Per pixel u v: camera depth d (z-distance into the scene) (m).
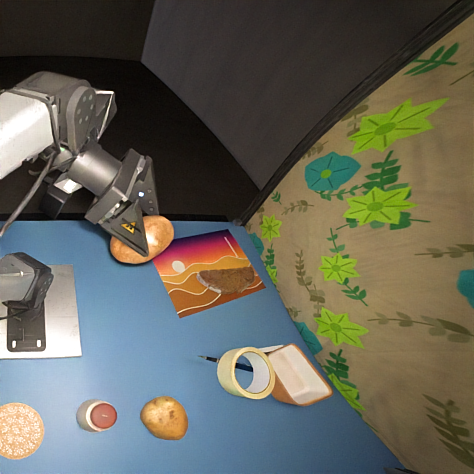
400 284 0.376
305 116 1.606
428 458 0.377
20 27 3.695
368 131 0.407
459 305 0.339
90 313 0.543
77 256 0.628
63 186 0.373
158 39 3.579
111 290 0.578
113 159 0.325
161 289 0.585
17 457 0.365
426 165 0.357
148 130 2.526
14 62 3.834
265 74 1.878
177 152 2.311
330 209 0.458
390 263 0.384
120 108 2.810
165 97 3.200
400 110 0.380
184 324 0.534
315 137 0.470
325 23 1.511
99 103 0.294
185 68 3.008
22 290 0.380
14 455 0.366
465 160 0.335
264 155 1.994
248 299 0.575
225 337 0.515
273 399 0.434
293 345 0.458
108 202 0.313
